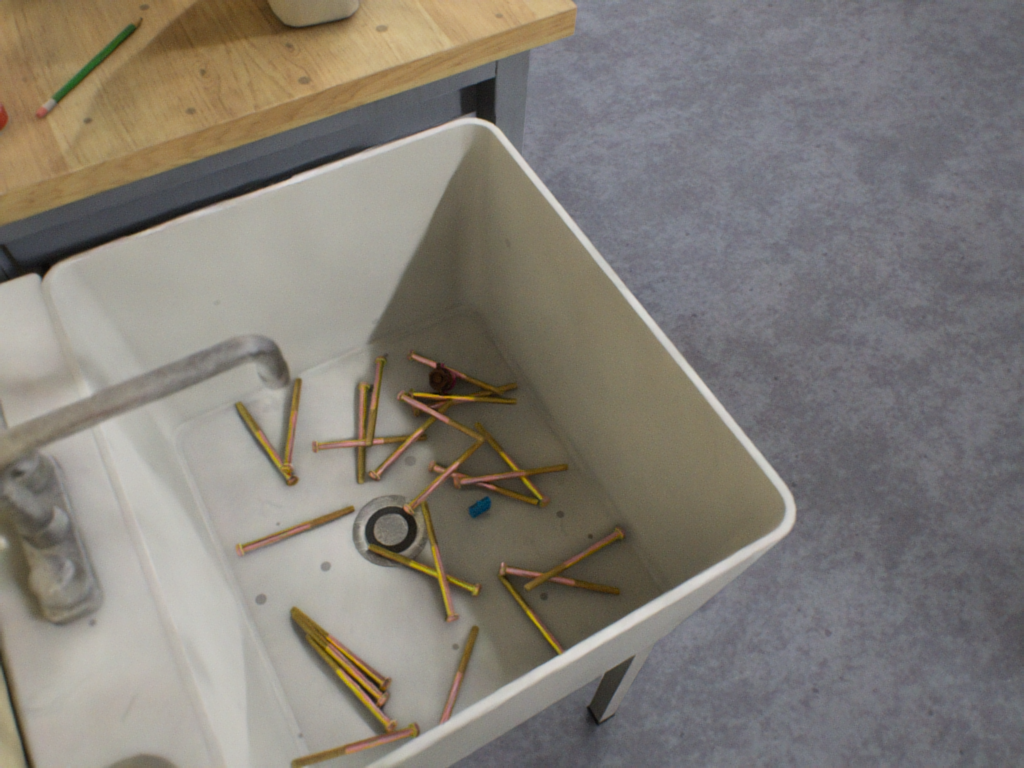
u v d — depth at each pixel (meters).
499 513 1.019
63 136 0.838
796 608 1.532
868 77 2.329
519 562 0.987
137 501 0.712
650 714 1.426
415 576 0.974
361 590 0.963
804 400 1.768
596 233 1.990
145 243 0.833
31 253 0.961
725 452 0.759
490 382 1.116
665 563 0.958
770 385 1.784
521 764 1.378
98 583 0.636
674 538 0.914
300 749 0.869
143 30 0.928
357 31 0.941
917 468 1.693
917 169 2.145
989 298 1.931
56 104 0.859
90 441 0.707
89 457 0.699
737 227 2.017
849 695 1.455
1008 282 1.959
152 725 0.593
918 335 1.868
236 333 0.992
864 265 1.969
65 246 0.977
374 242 0.996
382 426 1.076
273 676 0.909
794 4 2.493
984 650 1.505
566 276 0.901
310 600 0.955
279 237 0.916
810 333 1.860
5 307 0.775
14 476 0.638
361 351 1.133
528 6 0.977
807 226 2.028
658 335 0.787
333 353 1.112
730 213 2.040
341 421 1.077
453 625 0.946
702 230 2.008
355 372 1.117
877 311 1.899
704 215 2.034
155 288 0.881
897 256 1.988
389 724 0.875
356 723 0.888
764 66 2.337
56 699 0.599
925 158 2.167
